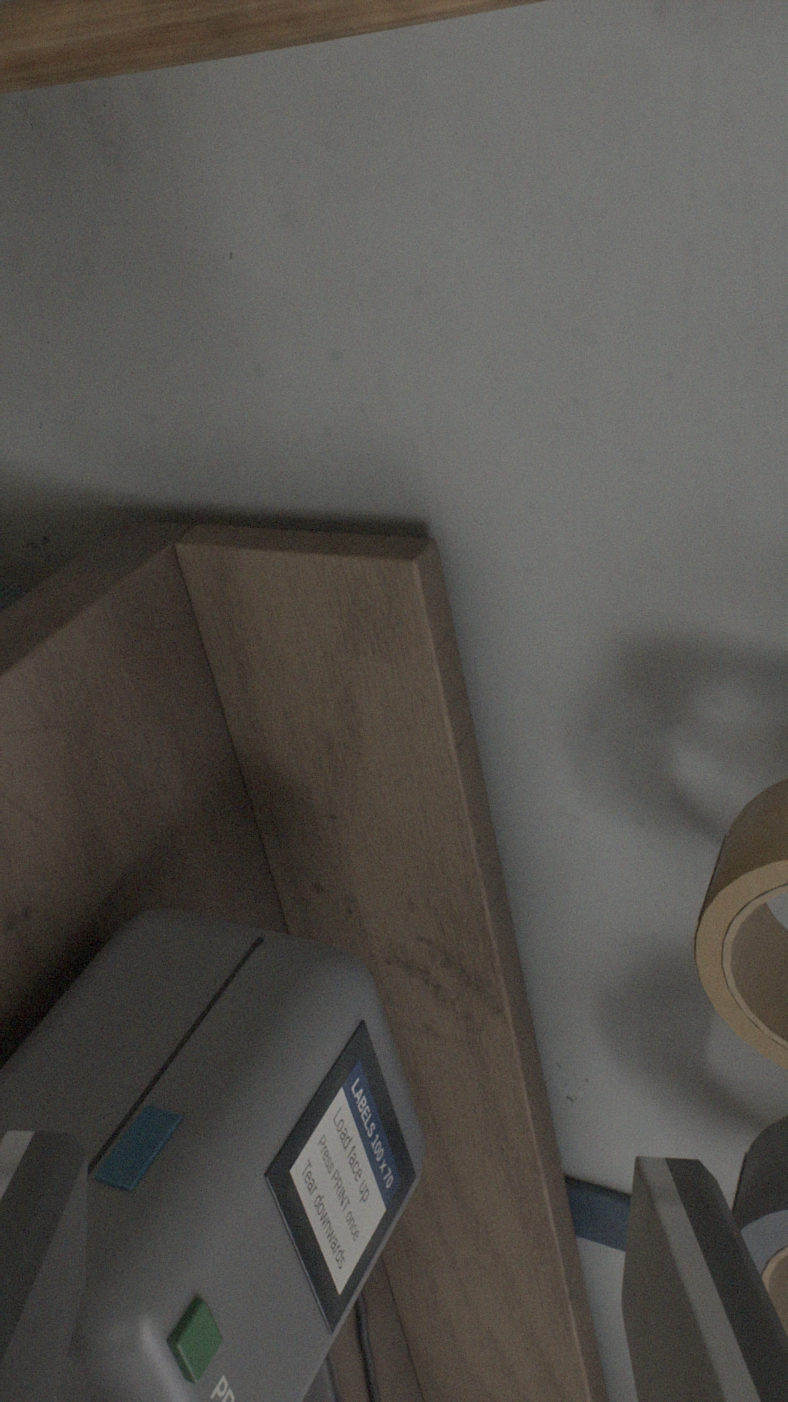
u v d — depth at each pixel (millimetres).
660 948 665
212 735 667
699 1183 165
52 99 578
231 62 533
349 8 418
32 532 717
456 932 675
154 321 612
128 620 610
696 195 479
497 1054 708
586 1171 776
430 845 653
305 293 569
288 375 594
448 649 601
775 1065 670
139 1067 527
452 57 494
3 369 667
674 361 512
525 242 515
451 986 698
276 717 656
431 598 585
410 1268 846
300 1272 529
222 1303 489
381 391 576
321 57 516
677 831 624
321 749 653
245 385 607
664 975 673
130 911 630
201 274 588
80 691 590
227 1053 523
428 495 592
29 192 607
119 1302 457
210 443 632
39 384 662
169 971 564
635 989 687
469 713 623
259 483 631
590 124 483
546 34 475
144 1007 551
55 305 633
